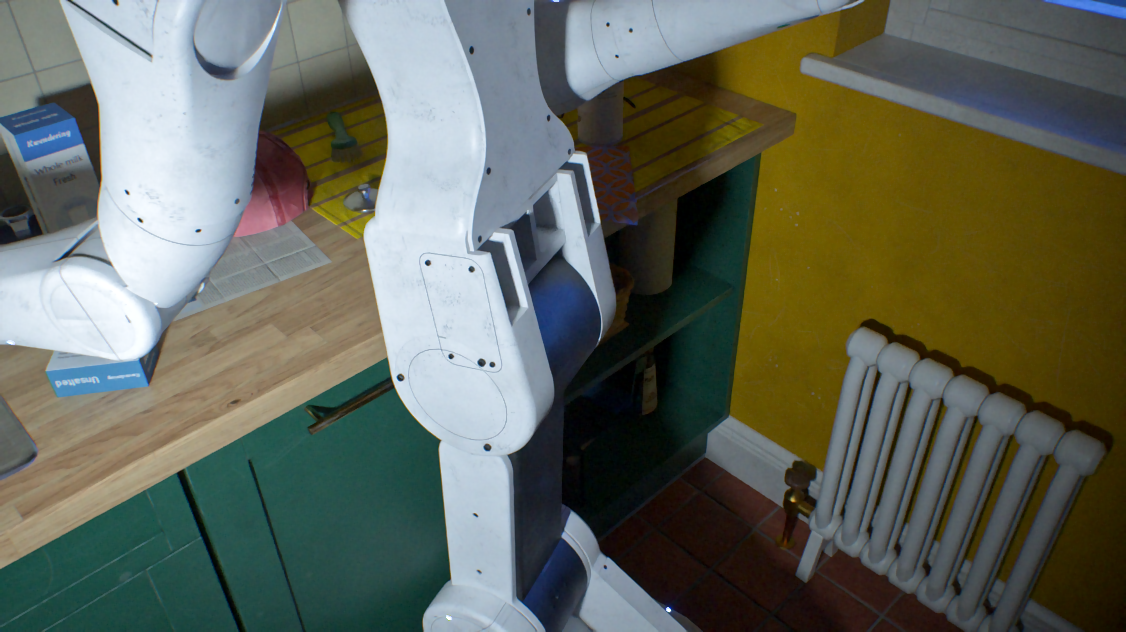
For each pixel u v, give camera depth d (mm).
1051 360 1445
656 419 2058
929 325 1584
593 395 2109
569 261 895
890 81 1410
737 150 1509
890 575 1748
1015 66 1443
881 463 1695
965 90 1381
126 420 1005
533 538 1045
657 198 1407
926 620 1823
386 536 1376
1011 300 1451
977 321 1512
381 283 800
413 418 1303
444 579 1535
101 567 1029
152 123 533
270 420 1056
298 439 1165
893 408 1615
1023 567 1490
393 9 666
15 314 680
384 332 837
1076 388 1435
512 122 757
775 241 1759
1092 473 1350
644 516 2051
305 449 1181
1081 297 1365
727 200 1771
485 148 727
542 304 848
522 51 754
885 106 1465
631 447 1989
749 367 1968
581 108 1482
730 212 1779
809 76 1544
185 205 576
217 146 558
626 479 1915
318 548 1281
